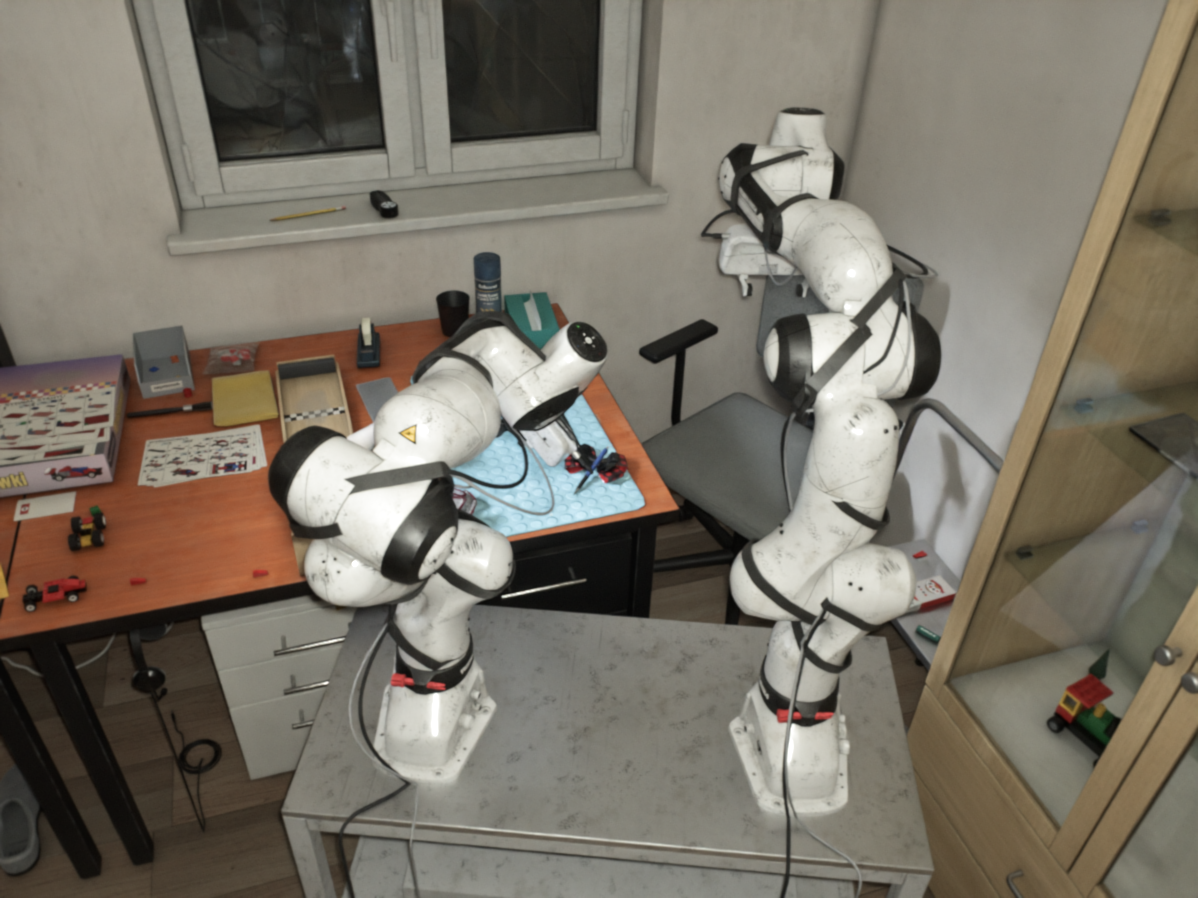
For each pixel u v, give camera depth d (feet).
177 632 8.394
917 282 7.197
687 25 7.264
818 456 3.970
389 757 4.917
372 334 7.590
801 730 4.761
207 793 7.170
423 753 4.831
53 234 6.772
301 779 4.847
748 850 4.607
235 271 7.318
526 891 5.548
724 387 9.465
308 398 6.930
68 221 6.751
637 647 5.586
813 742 4.749
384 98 7.239
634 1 7.449
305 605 6.155
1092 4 5.694
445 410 3.561
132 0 6.455
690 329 8.291
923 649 6.550
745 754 4.995
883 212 8.025
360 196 7.642
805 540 4.180
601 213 7.961
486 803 4.768
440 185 7.838
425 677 4.812
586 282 8.301
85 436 6.153
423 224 7.377
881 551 4.412
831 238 4.039
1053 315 6.397
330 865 6.753
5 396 6.500
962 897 6.053
